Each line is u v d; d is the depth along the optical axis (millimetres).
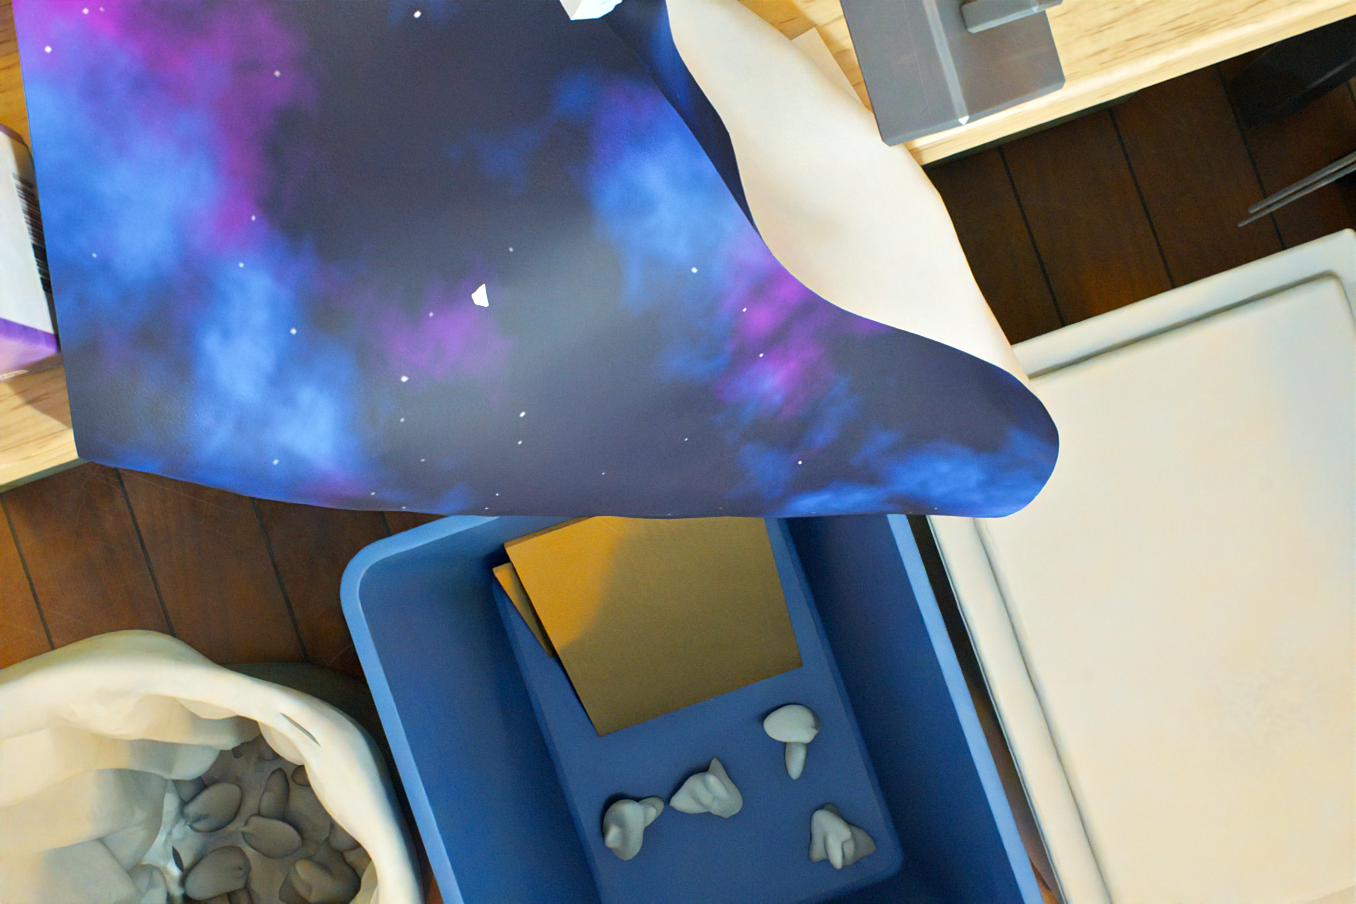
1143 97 1500
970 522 1067
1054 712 1051
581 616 1324
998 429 656
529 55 577
